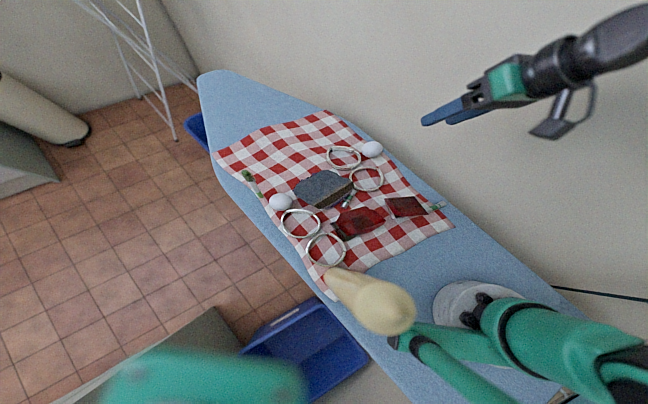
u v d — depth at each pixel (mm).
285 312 1075
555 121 176
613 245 323
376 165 447
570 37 172
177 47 1365
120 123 1426
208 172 1335
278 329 823
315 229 389
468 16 270
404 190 430
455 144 407
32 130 1168
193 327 820
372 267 371
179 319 1037
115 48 1214
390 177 439
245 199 402
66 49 1116
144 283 1084
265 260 1164
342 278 234
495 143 351
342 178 387
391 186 431
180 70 1504
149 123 1441
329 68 523
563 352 201
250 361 71
